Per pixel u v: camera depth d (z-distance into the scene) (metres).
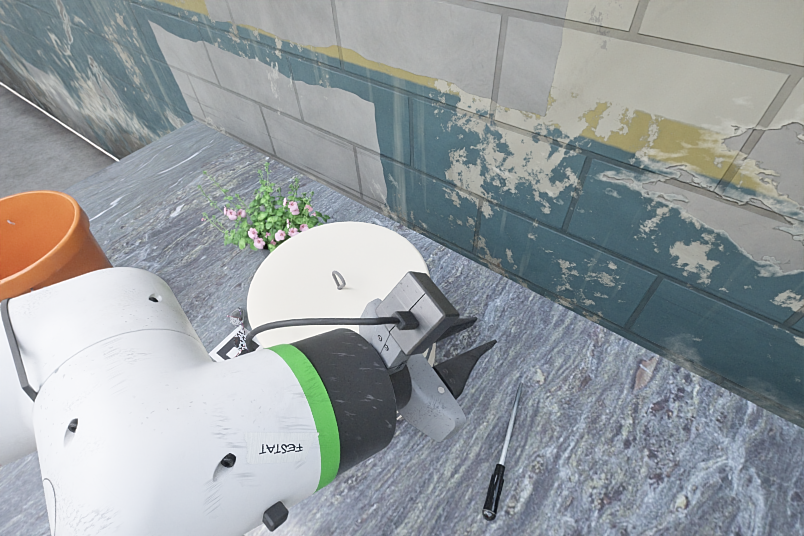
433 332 0.281
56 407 0.233
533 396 0.812
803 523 0.659
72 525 0.193
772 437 0.742
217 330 0.947
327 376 0.280
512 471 0.728
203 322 0.963
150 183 1.311
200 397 0.238
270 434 0.241
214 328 0.950
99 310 0.278
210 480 0.218
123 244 1.141
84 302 0.283
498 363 0.860
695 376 0.821
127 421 0.218
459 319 0.435
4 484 0.757
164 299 0.318
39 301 0.282
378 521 0.690
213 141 1.447
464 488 0.715
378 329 0.309
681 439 0.748
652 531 0.662
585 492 0.702
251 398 0.247
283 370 0.270
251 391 0.251
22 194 0.855
